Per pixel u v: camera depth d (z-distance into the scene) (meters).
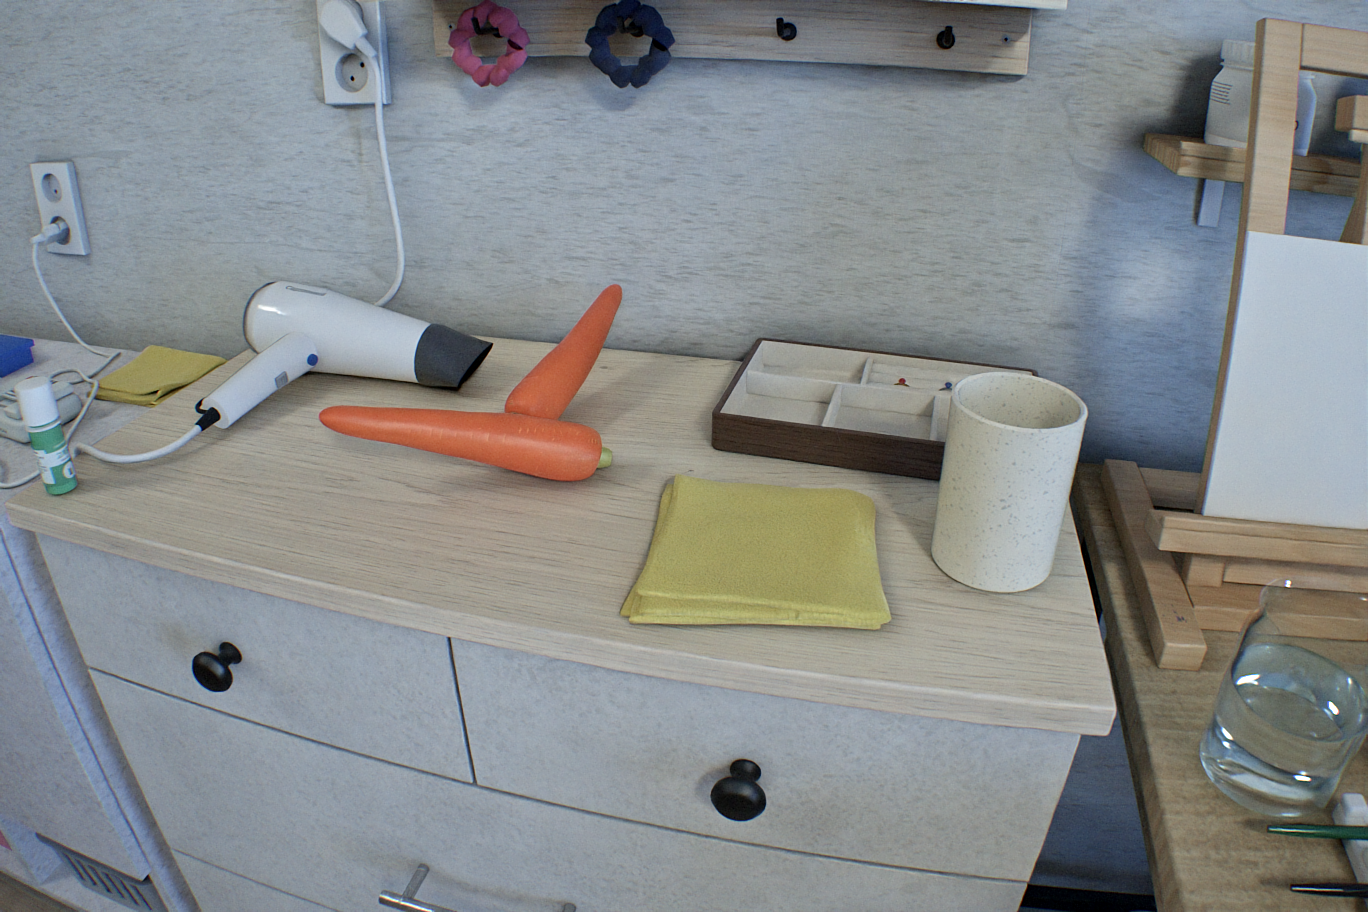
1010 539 0.526
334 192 0.924
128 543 0.584
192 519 0.606
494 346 0.910
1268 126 0.535
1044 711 0.457
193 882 0.806
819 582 0.537
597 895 0.631
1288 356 0.554
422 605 0.532
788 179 0.811
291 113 0.899
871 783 0.521
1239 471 0.575
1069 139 0.738
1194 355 0.782
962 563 0.548
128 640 0.653
